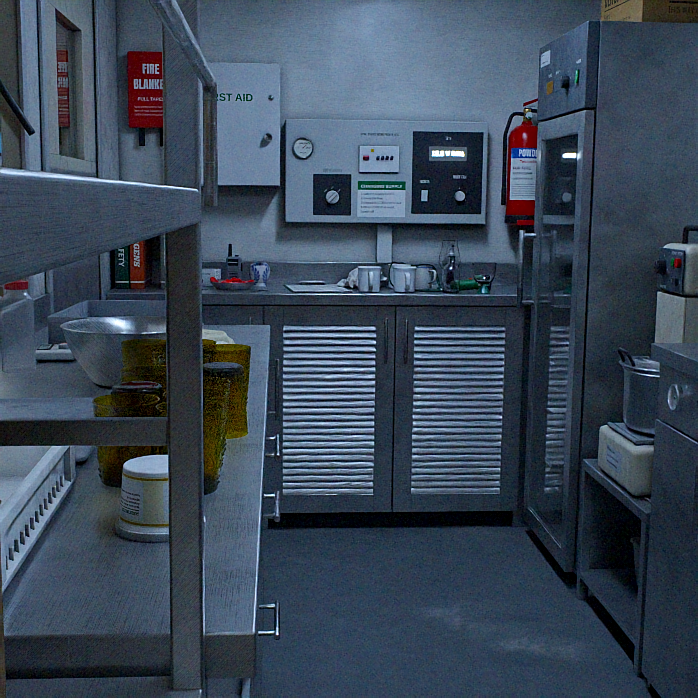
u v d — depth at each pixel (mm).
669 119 3118
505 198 4053
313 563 3530
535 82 4111
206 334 2260
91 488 1218
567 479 3278
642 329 3207
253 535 1055
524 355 3857
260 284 4002
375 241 4159
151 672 820
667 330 2878
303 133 3994
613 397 3232
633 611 2920
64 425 757
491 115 4118
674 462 2434
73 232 280
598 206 3142
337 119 4080
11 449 1219
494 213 4175
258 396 1794
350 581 3368
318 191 4028
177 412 755
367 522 3941
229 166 3930
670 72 3098
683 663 2379
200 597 777
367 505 3880
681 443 2392
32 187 233
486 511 3967
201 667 786
